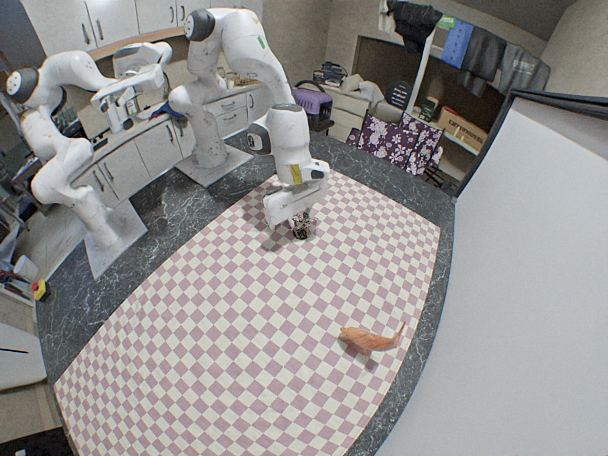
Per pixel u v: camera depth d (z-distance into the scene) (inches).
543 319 4.39
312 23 80.07
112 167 35.31
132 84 9.16
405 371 14.44
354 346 15.62
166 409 10.36
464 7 33.06
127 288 17.50
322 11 76.44
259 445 9.74
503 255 11.66
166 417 9.78
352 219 26.59
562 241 4.68
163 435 8.33
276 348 15.99
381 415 11.71
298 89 60.61
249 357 15.22
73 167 11.73
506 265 10.66
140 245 21.44
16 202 57.70
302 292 19.71
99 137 34.30
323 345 16.38
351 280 20.85
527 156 10.30
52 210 60.00
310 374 14.60
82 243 20.01
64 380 7.25
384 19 43.25
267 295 19.25
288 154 15.93
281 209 18.84
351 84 68.12
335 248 23.41
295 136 14.84
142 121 38.99
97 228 17.70
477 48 27.90
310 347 16.22
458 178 81.96
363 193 30.36
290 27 72.77
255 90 62.52
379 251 23.48
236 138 40.12
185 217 24.99
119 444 5.74
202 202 26.97
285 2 56.91
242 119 66.57
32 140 6.62
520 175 11.51
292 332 17.06
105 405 7.99
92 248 19.42
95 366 10.38
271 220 18.73
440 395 9.29
